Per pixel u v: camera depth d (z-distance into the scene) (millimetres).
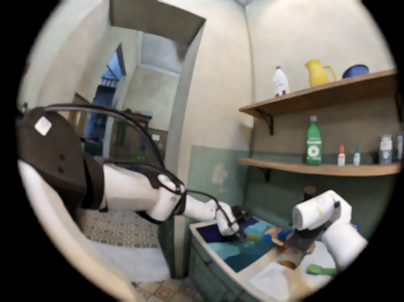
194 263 411
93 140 2160
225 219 320
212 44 769
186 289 273
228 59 835
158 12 670
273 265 194
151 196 200
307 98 403
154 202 207
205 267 316
